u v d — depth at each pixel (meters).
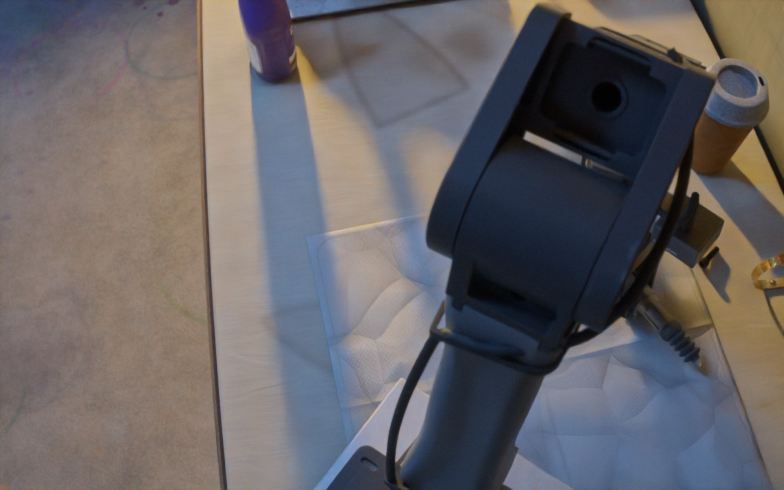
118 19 2.082
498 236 0.340
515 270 0.343
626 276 0.324
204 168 0.864
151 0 2.114
